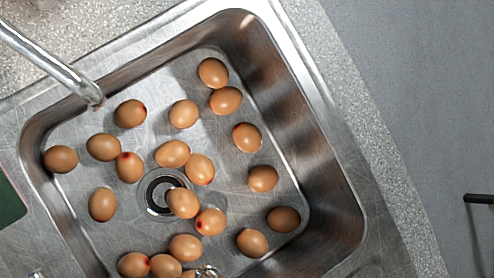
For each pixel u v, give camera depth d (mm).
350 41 1647
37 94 706
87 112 874
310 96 705
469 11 1667
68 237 711
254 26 750
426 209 1539
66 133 868
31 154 788
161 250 832
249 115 872
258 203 845
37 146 843
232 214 842
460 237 1515
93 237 837
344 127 695
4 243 671
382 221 671
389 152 692
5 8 730
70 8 730
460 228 1521
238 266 826
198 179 816
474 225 1521
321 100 704
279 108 798
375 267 664
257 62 798
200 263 828
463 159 1568
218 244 833
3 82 712
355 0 1672
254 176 815
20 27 726
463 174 1558
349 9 1667
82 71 712
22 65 716
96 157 828
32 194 683
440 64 1631
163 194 846
